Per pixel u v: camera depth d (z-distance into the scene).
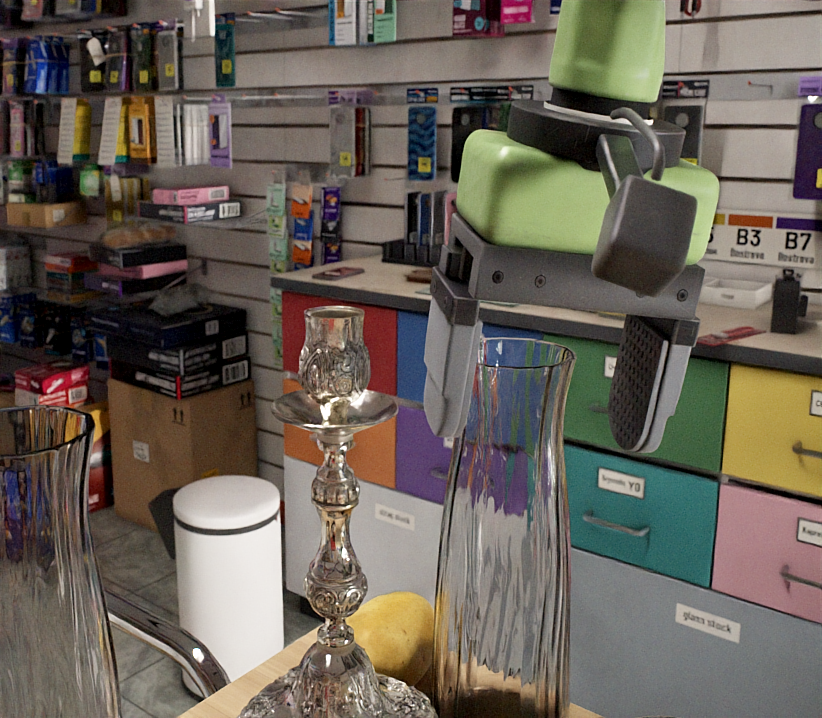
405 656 0.560
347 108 2.570
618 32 0.351
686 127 1.978
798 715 1.717
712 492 1.755
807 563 1.662
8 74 3.530
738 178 2.066
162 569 2.922
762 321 1.834
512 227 0.365
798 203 1.982
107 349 3.156
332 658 0.470
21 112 3.523
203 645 0.768
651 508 1.841
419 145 2.433
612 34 0.352
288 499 2.532
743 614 1.754
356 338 0.437
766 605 1.723
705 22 2.059
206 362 3.021
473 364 0.390
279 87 2.922
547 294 0.376
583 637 1.991
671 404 0.404
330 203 2.755
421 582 2.267
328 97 2.613
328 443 0.449
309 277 2.382
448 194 2.447
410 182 2.632
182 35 3.076
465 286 0.393
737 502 1.727
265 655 2.254
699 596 1.805
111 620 0.824
